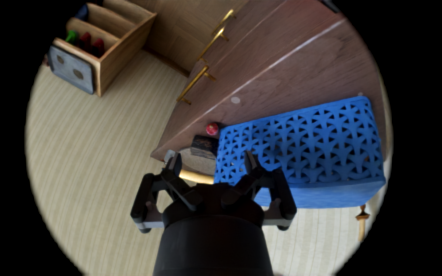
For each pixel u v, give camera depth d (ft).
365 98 0.455
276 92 0.625
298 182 0.535
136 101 2.853
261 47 0.750
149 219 0.372
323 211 1.119
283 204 0.365
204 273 0.172
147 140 2.787
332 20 0.314
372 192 0.418
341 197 0.542
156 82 3.225
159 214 0.389
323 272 0.796
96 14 1.915
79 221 1.739
